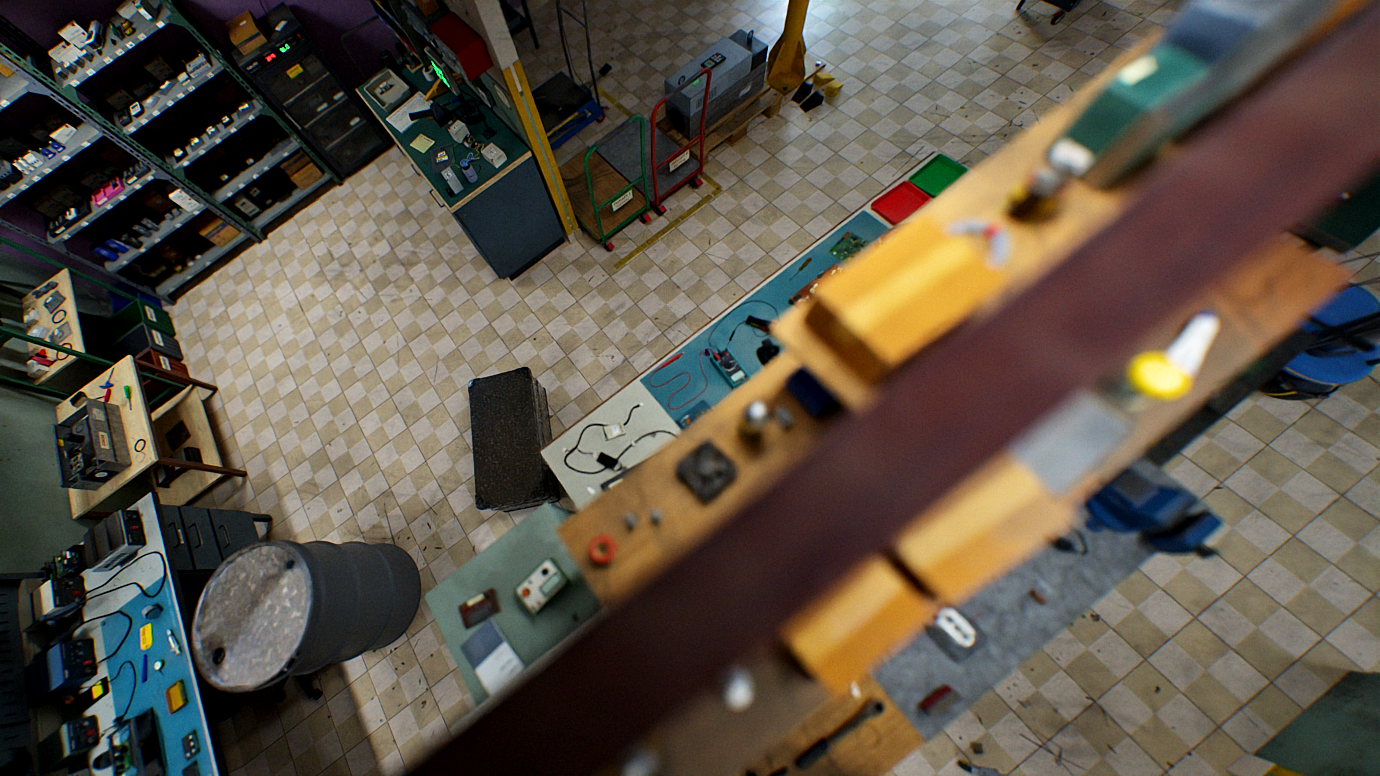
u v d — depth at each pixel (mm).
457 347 3287
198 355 3793
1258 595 1991
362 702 2611
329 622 2064
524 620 1629
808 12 3663
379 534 2932
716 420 1223
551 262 3366
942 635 1415
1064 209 918
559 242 3369
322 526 3034
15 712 2002
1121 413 885
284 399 3454
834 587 502
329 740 2580
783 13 3715
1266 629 1951
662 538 1152
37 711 2035
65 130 3014
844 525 520
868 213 2095
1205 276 529
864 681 1453
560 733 510
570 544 1194
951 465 518
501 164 2614
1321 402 2168
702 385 1987
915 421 541
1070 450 822
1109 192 911
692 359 2036
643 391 2036
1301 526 2037
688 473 1179
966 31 3288
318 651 2057
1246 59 777
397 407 3223
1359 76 567
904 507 514
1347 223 1688
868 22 3502
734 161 3329
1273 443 2154
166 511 2453
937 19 3377
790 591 509
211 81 3452
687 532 1145
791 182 3170
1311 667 1886
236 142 3740
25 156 2948
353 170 4167
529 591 1599
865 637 760
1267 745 1830
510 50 2112
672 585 536
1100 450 813
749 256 3047
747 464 1169
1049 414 515
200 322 3919
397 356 3370
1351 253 2344
